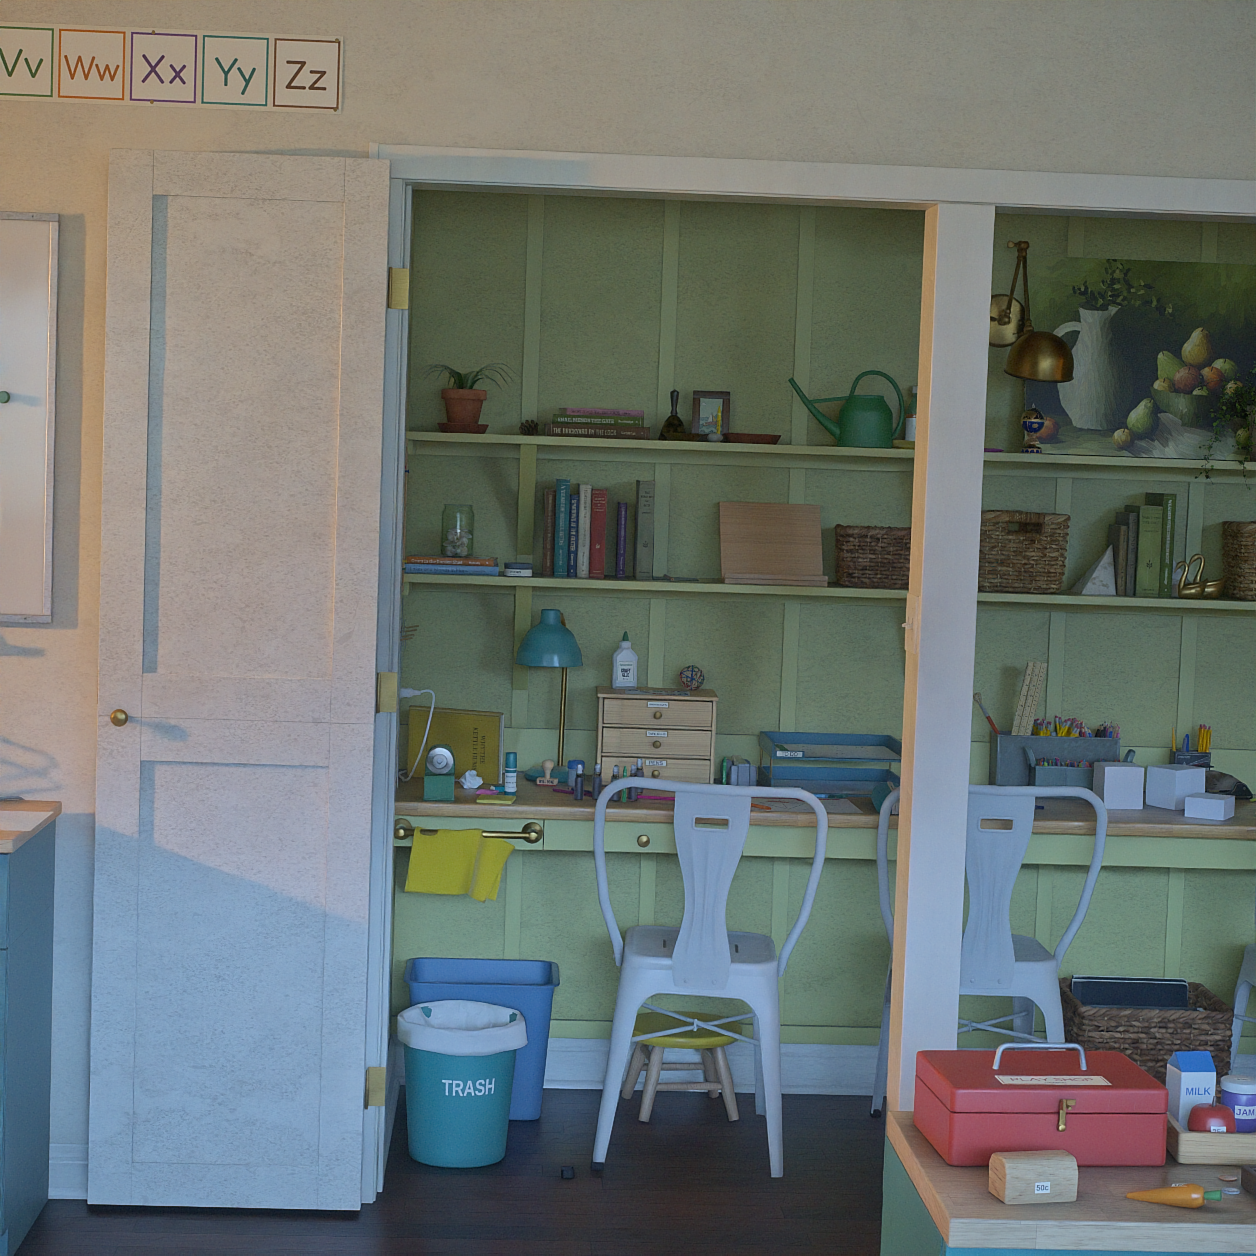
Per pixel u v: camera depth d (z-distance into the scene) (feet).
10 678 15.860
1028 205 15.953
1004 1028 19.490
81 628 15.859
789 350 19.027
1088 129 15.937
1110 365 18.941
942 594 16.058
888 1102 16.705
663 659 19.134
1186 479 19.183
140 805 15.656
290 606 15.603
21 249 15.635
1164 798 18.373
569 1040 19.308
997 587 18.532
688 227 18.923
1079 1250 8.041
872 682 19.243
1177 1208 8.144
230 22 15.631
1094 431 18.889
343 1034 15.784
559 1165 17.184
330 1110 15.816
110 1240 15.241
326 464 15.548
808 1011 19.405
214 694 15.598
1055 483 19.199
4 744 15.889
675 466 19.050
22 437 15.719
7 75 15.584
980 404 15.981
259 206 15.418
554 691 19.130
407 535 18.990
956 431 15.986
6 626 15.835
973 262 15.913
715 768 19.169
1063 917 19.448
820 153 15.866
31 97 15.601
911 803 16.163
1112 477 19.154
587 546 18.491
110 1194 15.799
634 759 18.468
